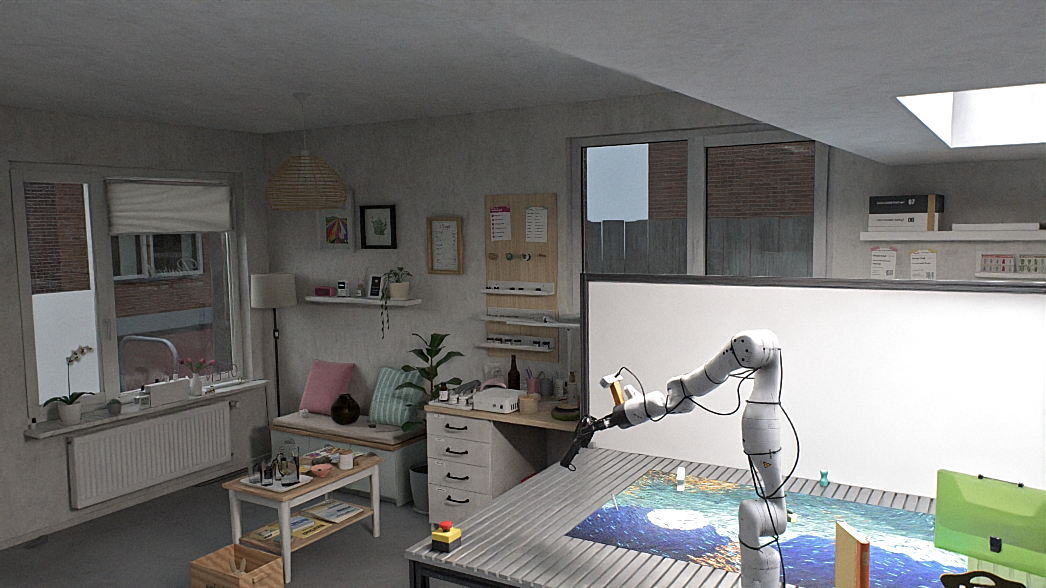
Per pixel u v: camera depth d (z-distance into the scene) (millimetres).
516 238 4932
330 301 5598
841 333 3038
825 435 3100
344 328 5783
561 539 2592
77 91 4070
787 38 1010
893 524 2682
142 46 3060
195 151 5567
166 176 5496
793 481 3126
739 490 3026
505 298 5014
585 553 2481
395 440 5095
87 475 4905
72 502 4887
